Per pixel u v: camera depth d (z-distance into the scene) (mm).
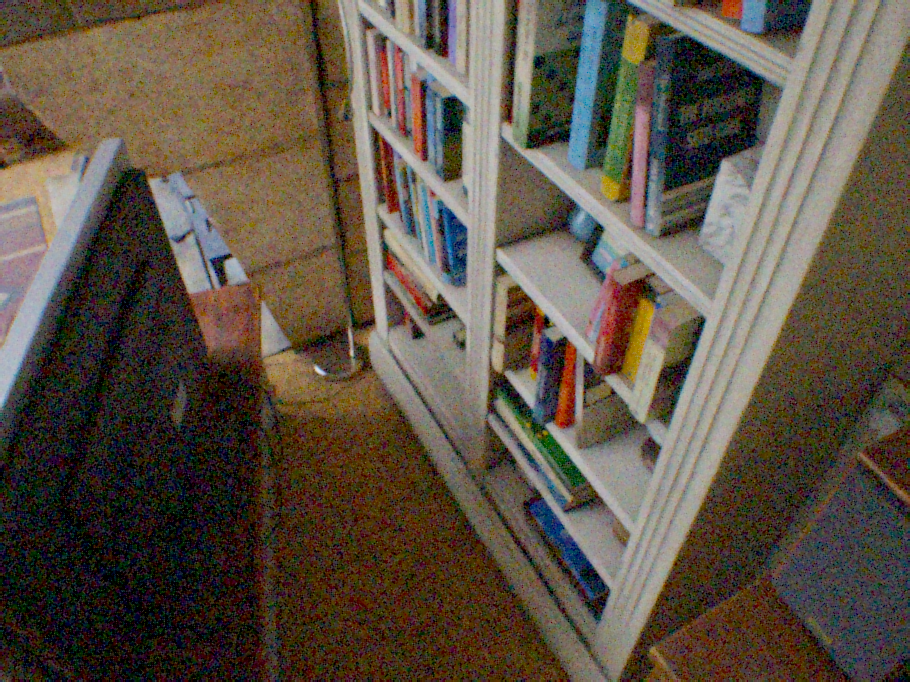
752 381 809
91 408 1057
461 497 1967
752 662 940
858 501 805
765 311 759
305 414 2233
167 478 1300
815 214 653
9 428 907
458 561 1899
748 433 901
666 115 821
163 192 3015
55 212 2931
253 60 1662
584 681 1604
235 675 1258
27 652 908
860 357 930
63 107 1520
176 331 1402
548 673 1701
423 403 2085
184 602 1327
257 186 1897
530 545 1695
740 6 667
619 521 1392
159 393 1287
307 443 2158
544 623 1712
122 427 1115
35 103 1486
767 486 1102
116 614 1091
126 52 1510
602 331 1034
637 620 1304
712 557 1217
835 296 760
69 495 955
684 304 915
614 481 1266
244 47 1630
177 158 1730
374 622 1785
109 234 1197
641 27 803
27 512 862
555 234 1324
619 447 1316
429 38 1275
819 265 692
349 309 2228
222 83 1660
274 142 1833
